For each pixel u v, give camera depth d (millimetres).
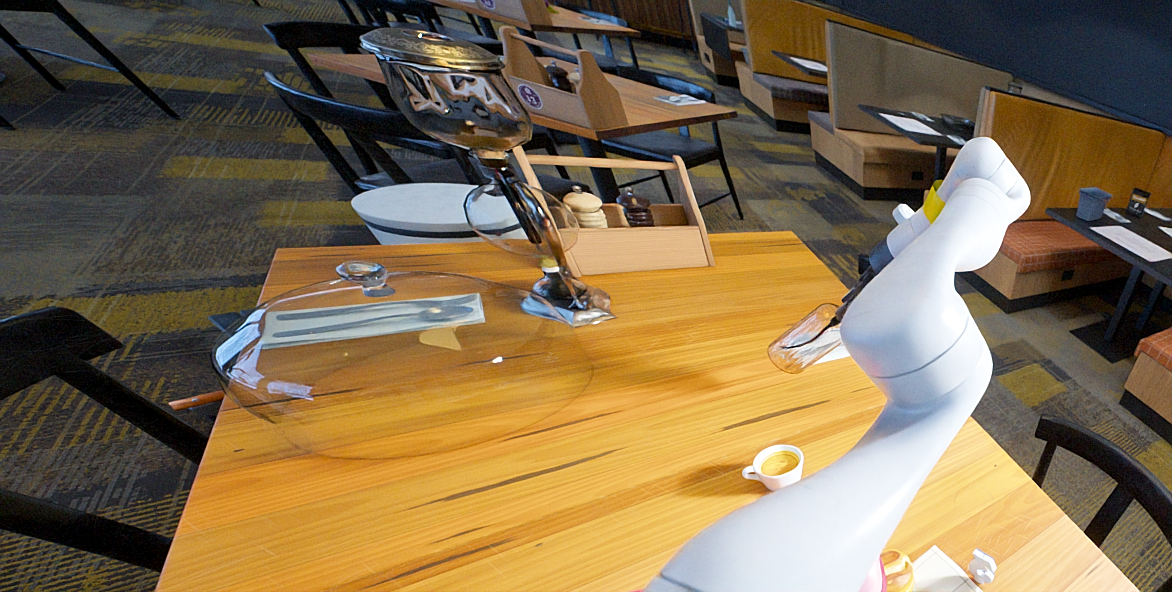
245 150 2020
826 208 3297
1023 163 2622
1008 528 696
